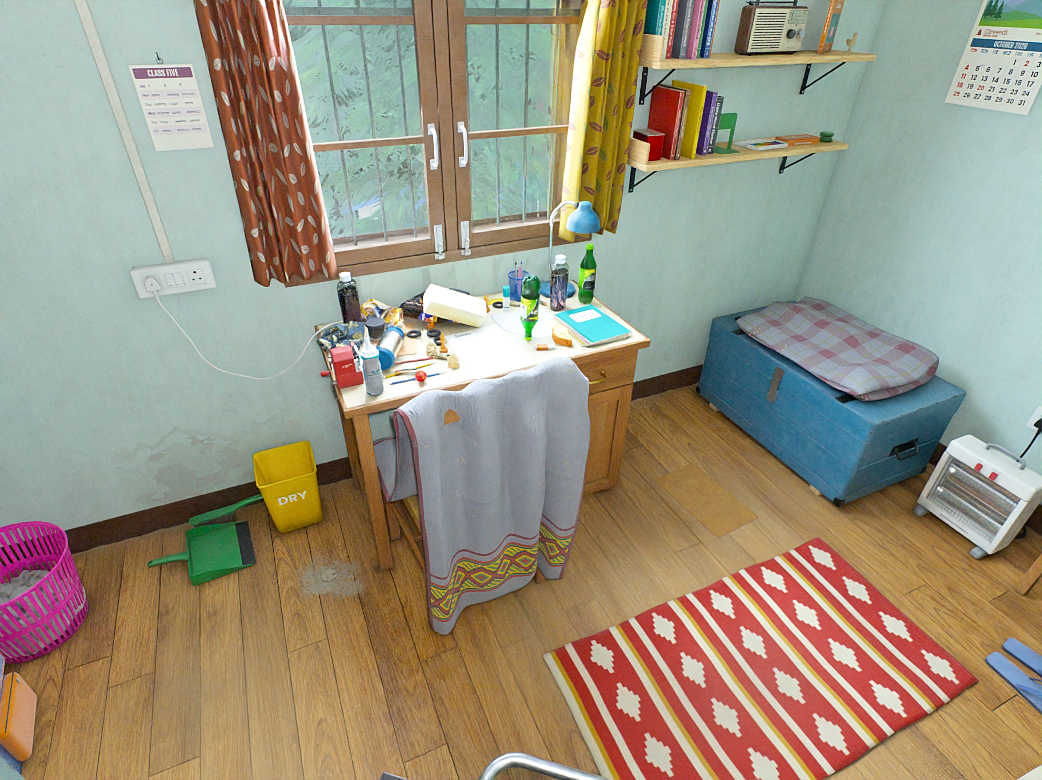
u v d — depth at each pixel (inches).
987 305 90.24
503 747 64.20
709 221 102.53
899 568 85.10
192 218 68.99
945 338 97.03
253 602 78.78
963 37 85.31
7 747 59.26
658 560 85.60
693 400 119.31
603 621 77.20
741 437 109.60
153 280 68.45
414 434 54.86
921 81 91.67
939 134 91.02
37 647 70.81
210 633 74.95
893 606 79.46
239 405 83.73
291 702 67.89
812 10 89.20
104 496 82.40
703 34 78.11
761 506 94.94
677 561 85.50
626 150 82.86
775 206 107.27
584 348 77.58
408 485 68.01
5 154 59.15
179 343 75.79
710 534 89.86
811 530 90.85
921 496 93.55
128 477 82.41
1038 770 45.92
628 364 81.95
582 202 80.97
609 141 81.92
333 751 63.64
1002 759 64.08
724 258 108.75
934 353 93.36
